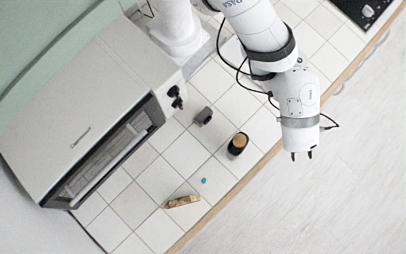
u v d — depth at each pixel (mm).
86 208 970
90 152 746
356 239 1801
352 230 1812
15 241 555
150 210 968
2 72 374
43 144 747
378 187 1855
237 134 864
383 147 1900
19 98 431
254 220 1835
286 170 1884
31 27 362
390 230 1803
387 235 1798
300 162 1892
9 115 437
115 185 982
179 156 997
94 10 424
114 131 754
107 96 766
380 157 1889
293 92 636
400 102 1953
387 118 1934
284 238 1813
